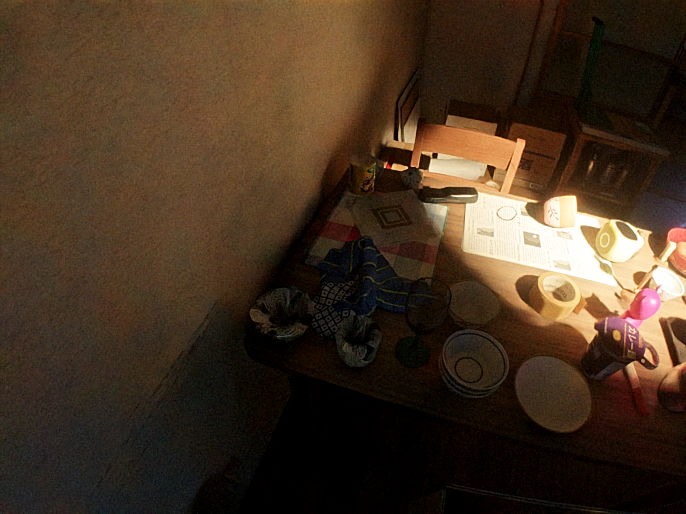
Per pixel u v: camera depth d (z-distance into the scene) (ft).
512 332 2.458
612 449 1.850
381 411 4.388
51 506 1.180
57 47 0.876
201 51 1.470
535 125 7.698
